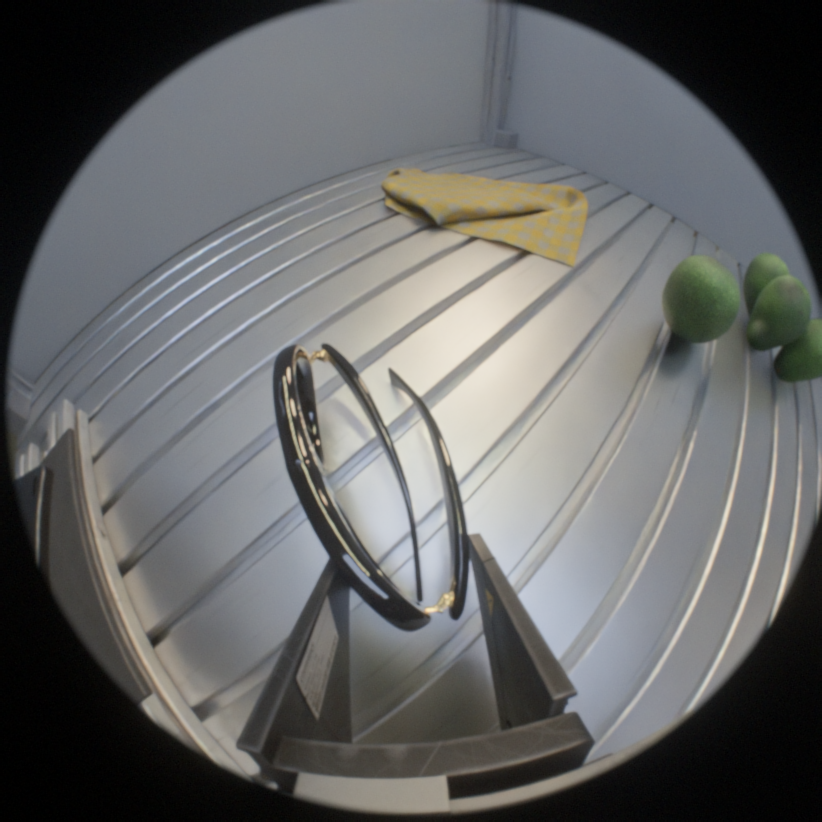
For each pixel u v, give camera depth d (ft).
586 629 0.376
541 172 1.322
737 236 0.946
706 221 1.055
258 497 0.466
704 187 0.934
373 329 0.658
